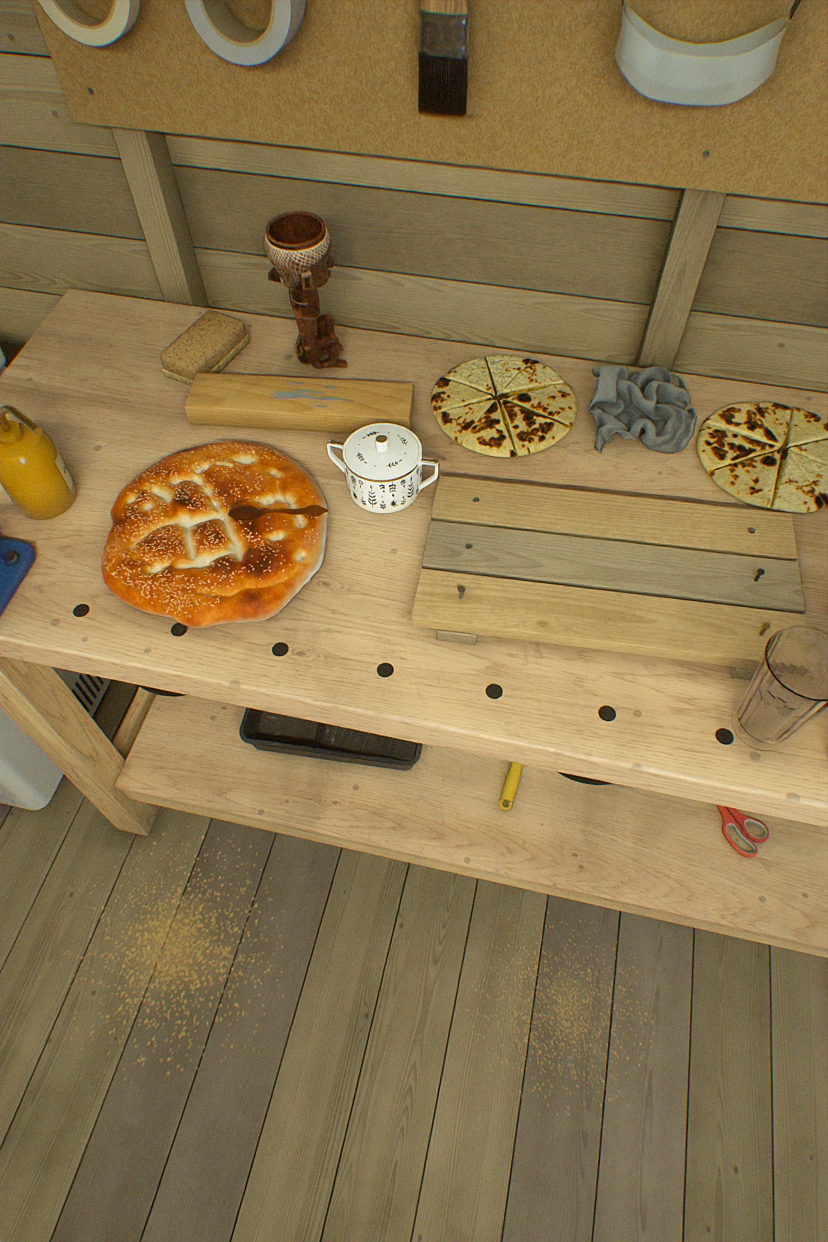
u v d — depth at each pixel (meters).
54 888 1.625
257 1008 1.498
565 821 1.441
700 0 0.772
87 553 0.960
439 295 1.179
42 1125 1.398
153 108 0.979
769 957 1.544
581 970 1.530
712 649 0.833
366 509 0.991
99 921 1.589
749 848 1.410
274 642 0.887
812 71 0.798
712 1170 1.353
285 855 1.658
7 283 1.347
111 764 1.465
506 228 1.072
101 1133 1.391
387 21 0.846
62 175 1.157
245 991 1.515
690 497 1.001
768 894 1.366
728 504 0.994
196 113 0.972
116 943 1.565
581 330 1.173
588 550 0.907
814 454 1.021
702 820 1.439
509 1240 1.303
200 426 1.080
